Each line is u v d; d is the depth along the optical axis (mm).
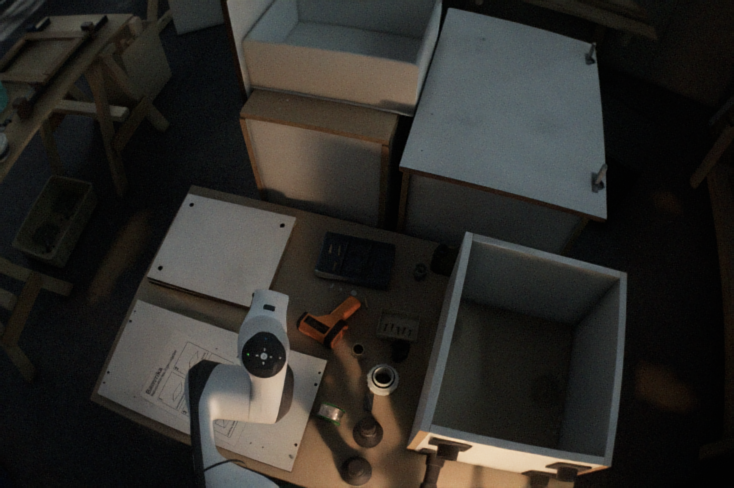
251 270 1333
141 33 2206
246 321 858
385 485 1084
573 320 1258
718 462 1523
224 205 1441
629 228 2102
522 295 1220
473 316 1305
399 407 1183
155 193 2192
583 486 1538
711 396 1675
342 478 1092
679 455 1562
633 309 1895
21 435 1585
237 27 1092
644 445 1599
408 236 1430
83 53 1632
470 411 1175
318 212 1543
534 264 1085
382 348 1261
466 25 1396
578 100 1236
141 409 1145
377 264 1379
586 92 1255
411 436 1062
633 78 2677
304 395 1180
